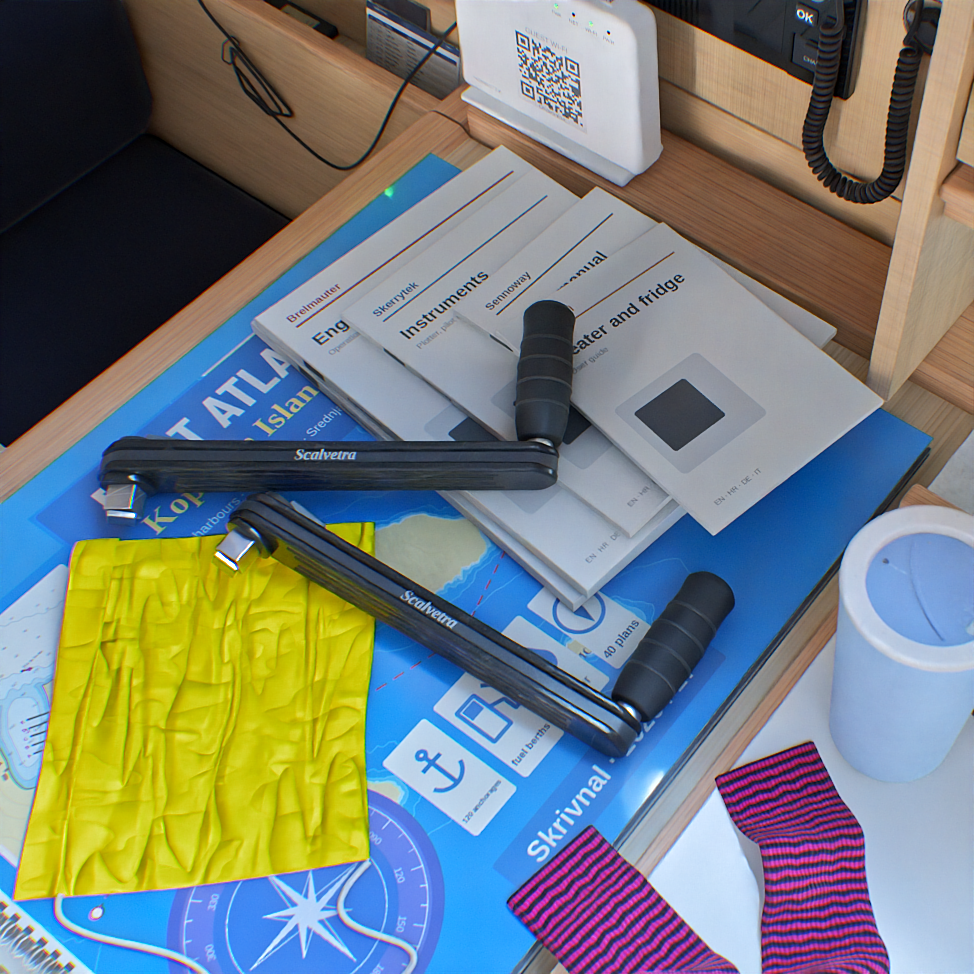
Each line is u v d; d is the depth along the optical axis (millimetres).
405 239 1024
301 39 1222
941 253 877
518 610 880
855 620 681
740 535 911
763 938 761
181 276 1392
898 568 704
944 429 981
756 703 866
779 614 879
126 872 790
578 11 981
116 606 877
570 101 1055
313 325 980
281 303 991
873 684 711
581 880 784
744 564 899
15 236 1423
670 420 913
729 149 1098
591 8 975
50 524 915
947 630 685
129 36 1375
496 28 1052
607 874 784
